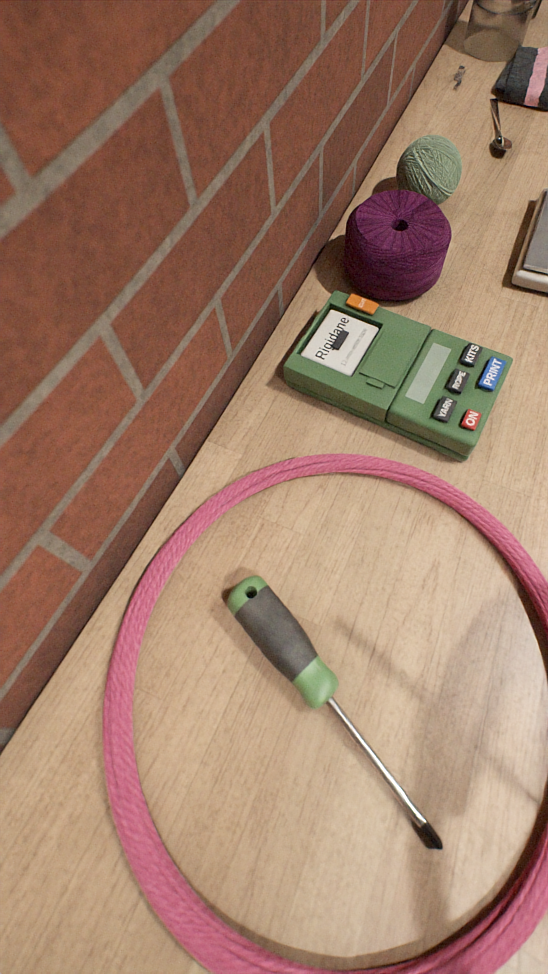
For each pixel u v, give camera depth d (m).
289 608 0.404
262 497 0.448
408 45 0.653
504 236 0.616
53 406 0.280
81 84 0.232
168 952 0.318
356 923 0.325
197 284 0.371
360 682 0.382
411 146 0.593
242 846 0.339
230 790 0.351
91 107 0.240
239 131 0.358
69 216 0.248
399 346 0.488
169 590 0.409
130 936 0.321
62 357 0.273
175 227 0.325
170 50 0.275
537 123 0.718
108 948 0.319
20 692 0.358
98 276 0.277
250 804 0.348
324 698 0.355
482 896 0.333
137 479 0.391
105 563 0.395
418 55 0.710
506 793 0.356
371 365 0.476
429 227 0.524
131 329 0.318
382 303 0.563
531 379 0.518
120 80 0.251
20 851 0.337
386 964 0.318
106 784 0.352
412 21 0.636
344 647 0.392
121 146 0.263
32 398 0.265
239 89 0.343
